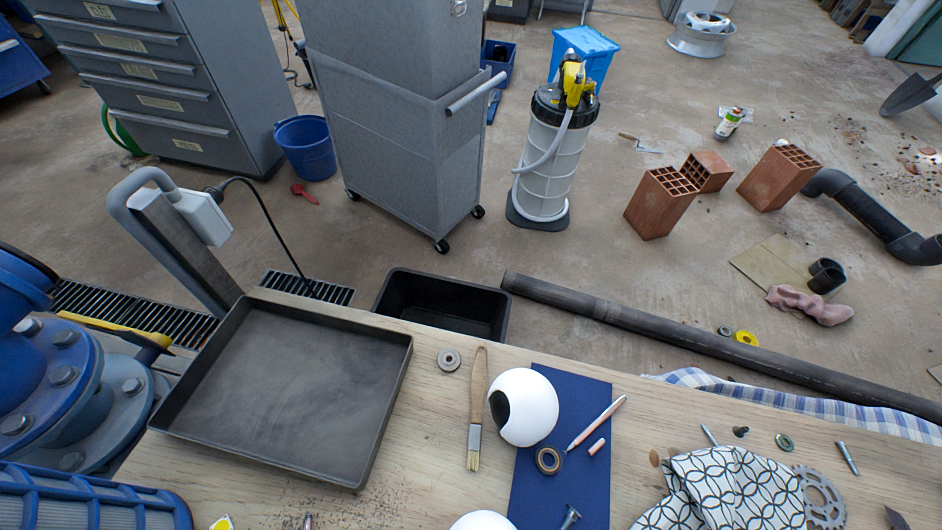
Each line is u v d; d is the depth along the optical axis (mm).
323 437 474
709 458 446
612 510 442
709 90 2883
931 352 1525
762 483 457
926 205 2126
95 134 2169
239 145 1753
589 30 2600
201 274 615
